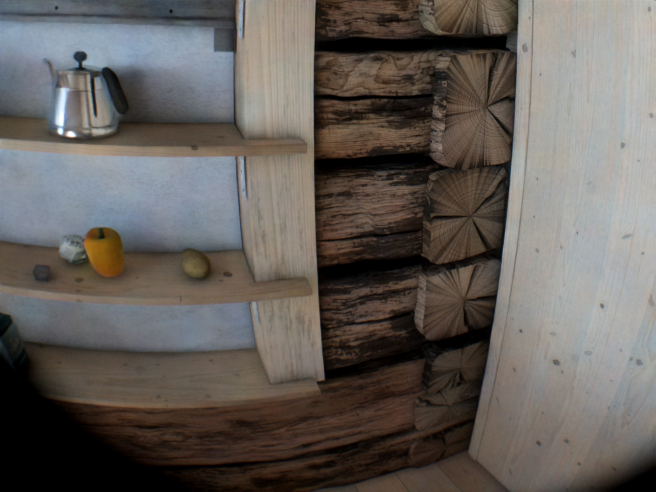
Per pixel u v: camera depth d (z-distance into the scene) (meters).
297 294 0.729
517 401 0.828
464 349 0.937
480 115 0.940
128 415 0.589
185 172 0.827
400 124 0.910
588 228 0.750
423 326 0.891
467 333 0.997
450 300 0.922
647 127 0.661
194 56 0.842
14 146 0.523
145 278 0.671
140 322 0.751
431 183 0.922
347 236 0.862
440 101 0.922
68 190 0.710
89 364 0.625
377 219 0.888
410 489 0.797
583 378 0.674
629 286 0.638
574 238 0.778
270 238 0.763
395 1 0.924
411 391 0.909
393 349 0.896
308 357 0.783
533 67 0.926
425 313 0.892
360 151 0.877
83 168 0.730
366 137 0.883
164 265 0.738
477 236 0.966
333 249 0.850
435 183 0.916
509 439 0.815
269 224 0.764
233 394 0.675
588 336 0.694
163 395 0.613
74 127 0.596
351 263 0.921
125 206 0.765
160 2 0.811
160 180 0.802
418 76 0.927
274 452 0.729
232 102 0.874
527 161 0.925
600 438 0.576
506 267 0.948
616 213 0.697
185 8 0.833
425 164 0.955
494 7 0.963
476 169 0.961
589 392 0.648
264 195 0.762
